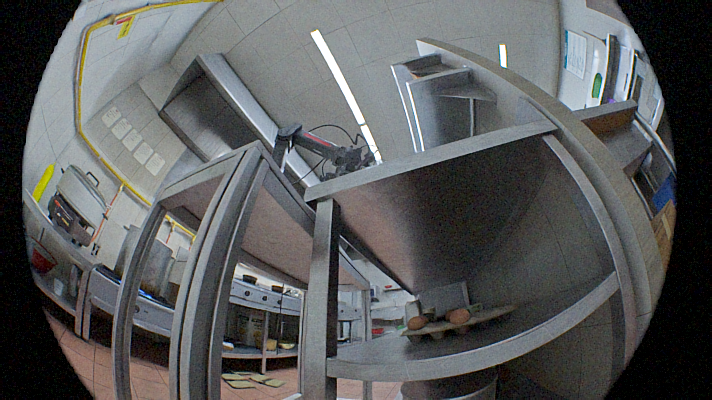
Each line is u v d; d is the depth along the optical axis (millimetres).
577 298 88
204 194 259
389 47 1432
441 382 209
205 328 105
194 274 122
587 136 144
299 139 687
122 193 764
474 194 428
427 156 318
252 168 222
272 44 1365
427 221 529
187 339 81
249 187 217
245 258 555
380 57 1521
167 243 1122
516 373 273
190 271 126
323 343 206
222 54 1330
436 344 223
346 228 554
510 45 1117
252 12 1057
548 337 83
